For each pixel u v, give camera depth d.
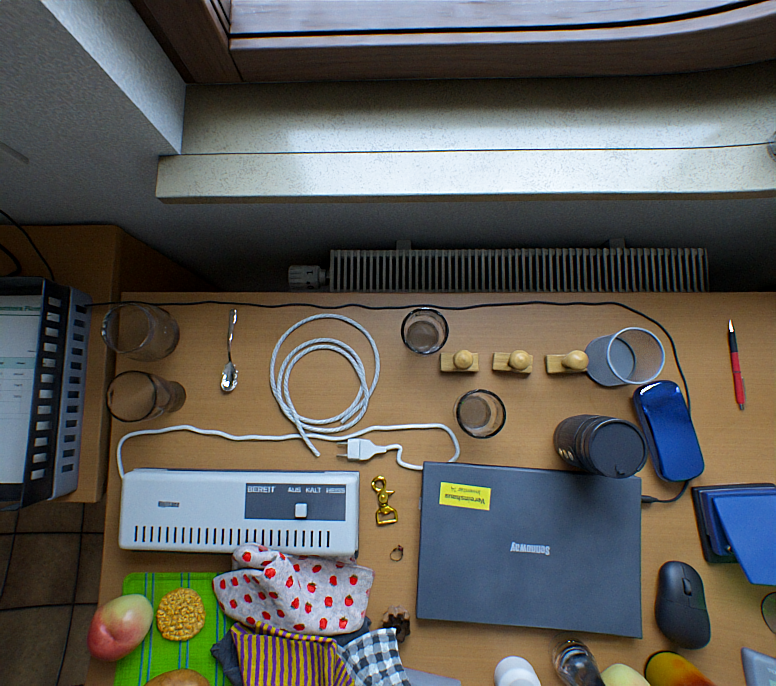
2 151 0.640
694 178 0.622
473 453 0.798
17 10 0.435
